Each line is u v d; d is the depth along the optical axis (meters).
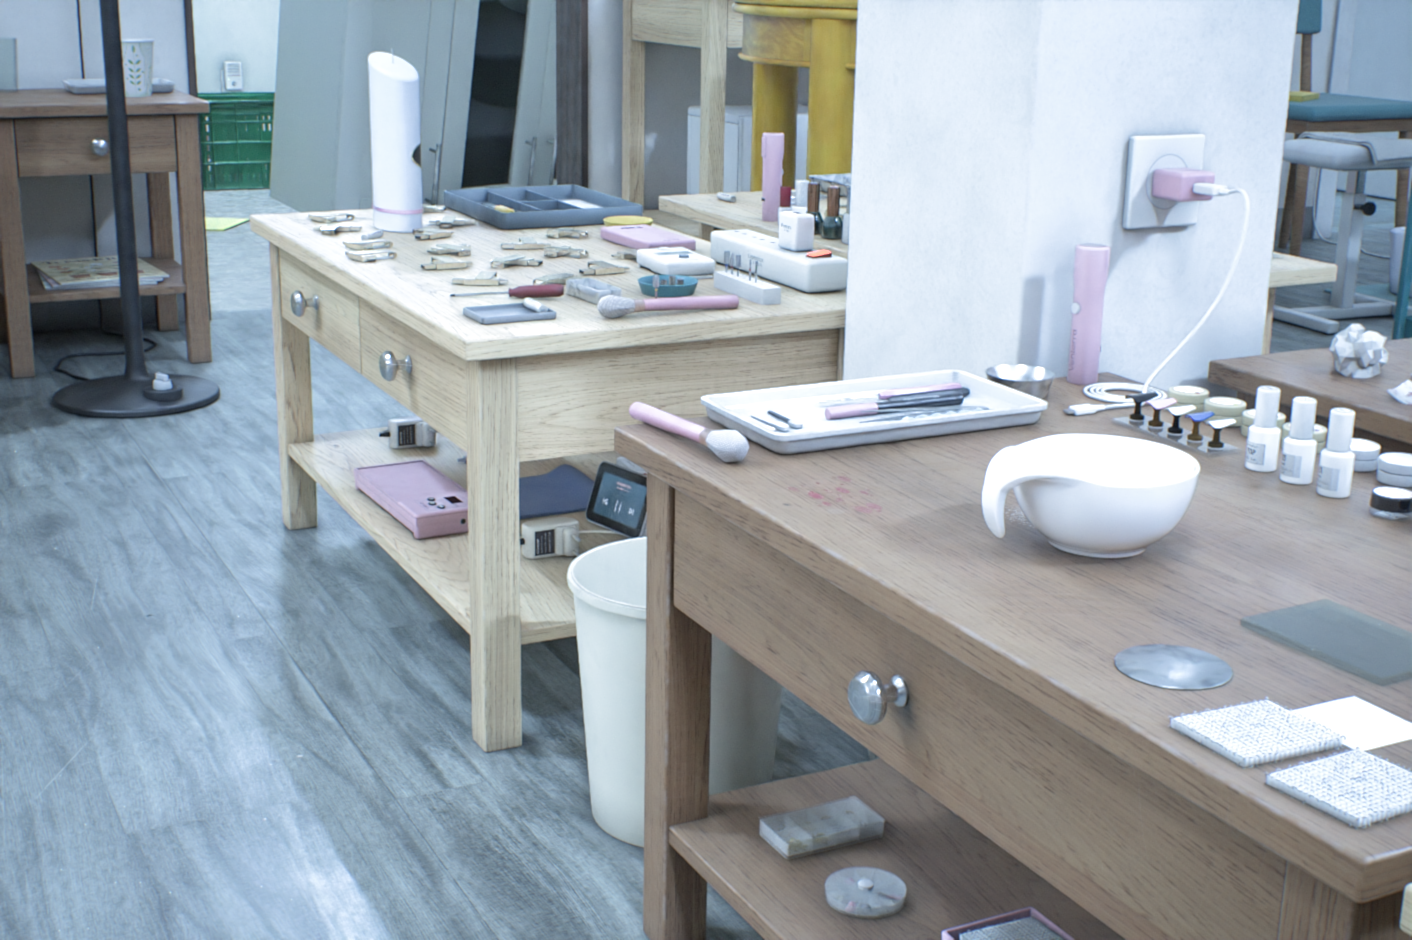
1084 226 1.608
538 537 2.064
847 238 2.323
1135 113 1.602
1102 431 1.427
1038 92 1.548
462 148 5.528
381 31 5.158
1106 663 0.956
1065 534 1.112
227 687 2.022
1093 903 0.962
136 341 3.251
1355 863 0.756
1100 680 0.934
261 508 2.667
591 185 4.336
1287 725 0.871
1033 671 0.948
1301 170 4.652
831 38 2.974
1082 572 1.098
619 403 1.841
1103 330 1.649
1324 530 1.187
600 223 2.451
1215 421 1.363
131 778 1.798
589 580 1.733
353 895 1.584
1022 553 1.131
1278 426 1.405
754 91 3.413
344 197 5.283
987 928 1.236
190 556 2.452
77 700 1.981
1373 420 1.518
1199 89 1.628
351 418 3.184
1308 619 1.026
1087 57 1.562
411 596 2.316
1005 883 1.385
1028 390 1.511
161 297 3.846
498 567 1.818
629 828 1.676
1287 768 0.836
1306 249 5.255
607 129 4.318
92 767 1.821
